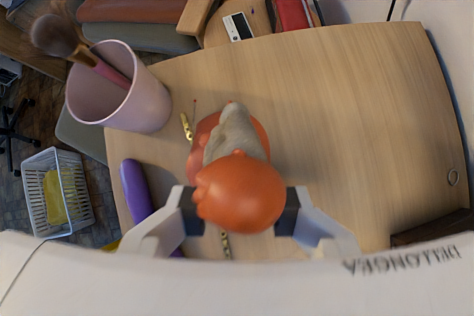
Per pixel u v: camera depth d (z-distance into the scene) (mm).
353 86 235
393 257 55
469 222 166
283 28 424
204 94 248
